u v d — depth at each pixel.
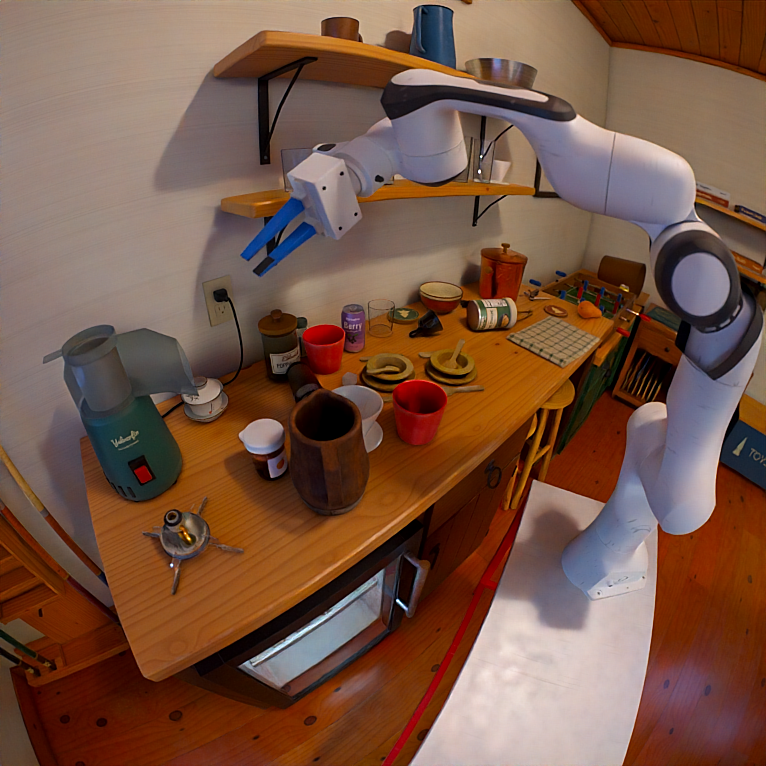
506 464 0.960
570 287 1.951
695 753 0.436
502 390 0.872
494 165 1.109
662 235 0.328
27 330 0.505
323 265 0.971
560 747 0.332
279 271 0.887
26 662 0.587
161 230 0.639
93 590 0.813
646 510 0.494
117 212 0.556
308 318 1.018
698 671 0.746
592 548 0.577
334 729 0.805
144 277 0.657
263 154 0.704
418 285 1.281
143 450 0.522
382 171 0.492
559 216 1.868
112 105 0.441
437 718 0.414
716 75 1.084
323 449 0.473
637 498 0.509
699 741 0.474
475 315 1.095
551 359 0.981
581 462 1.838
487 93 0.336
